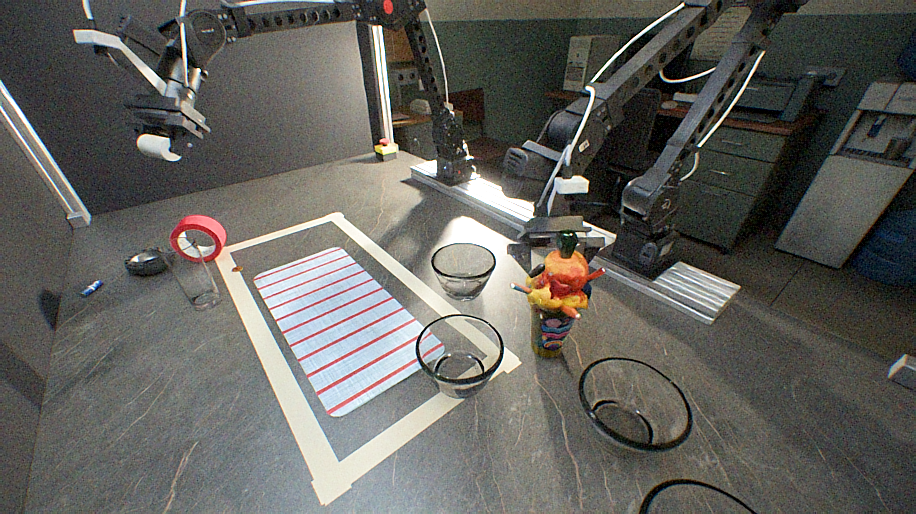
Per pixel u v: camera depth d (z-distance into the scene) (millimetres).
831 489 453
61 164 1042
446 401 565
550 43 2875
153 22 1032
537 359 632
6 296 609
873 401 555
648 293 770
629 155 2046
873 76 1875
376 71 1464
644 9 2560
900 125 1716
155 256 897
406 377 604
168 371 622
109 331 706
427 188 1283
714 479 465
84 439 522
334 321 717
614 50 2608
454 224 1054
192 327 712
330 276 844
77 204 1073
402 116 2008
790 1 560
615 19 2730
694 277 759
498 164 3126
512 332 688
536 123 3197
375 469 481
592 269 856
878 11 1789
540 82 3000
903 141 1655
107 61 1009
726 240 2096
